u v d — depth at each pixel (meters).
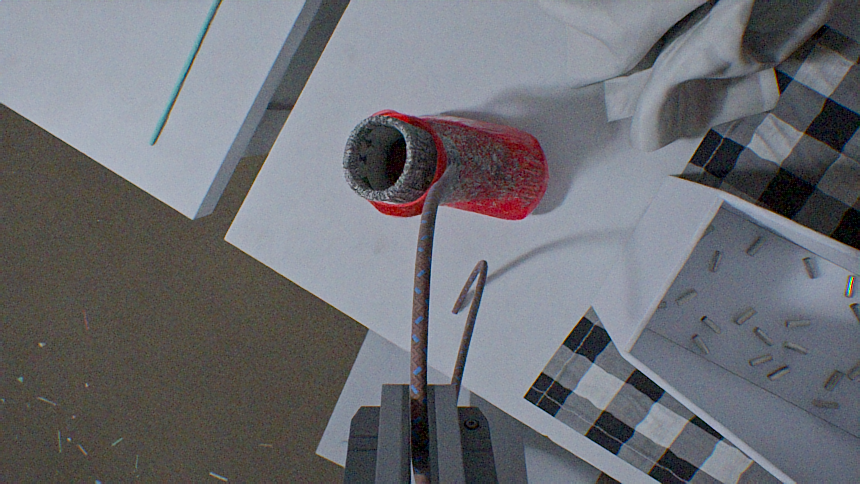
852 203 0.377
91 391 1.525
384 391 0.159
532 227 0.410
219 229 1.416
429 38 0.404
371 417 0.157
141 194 1.434
